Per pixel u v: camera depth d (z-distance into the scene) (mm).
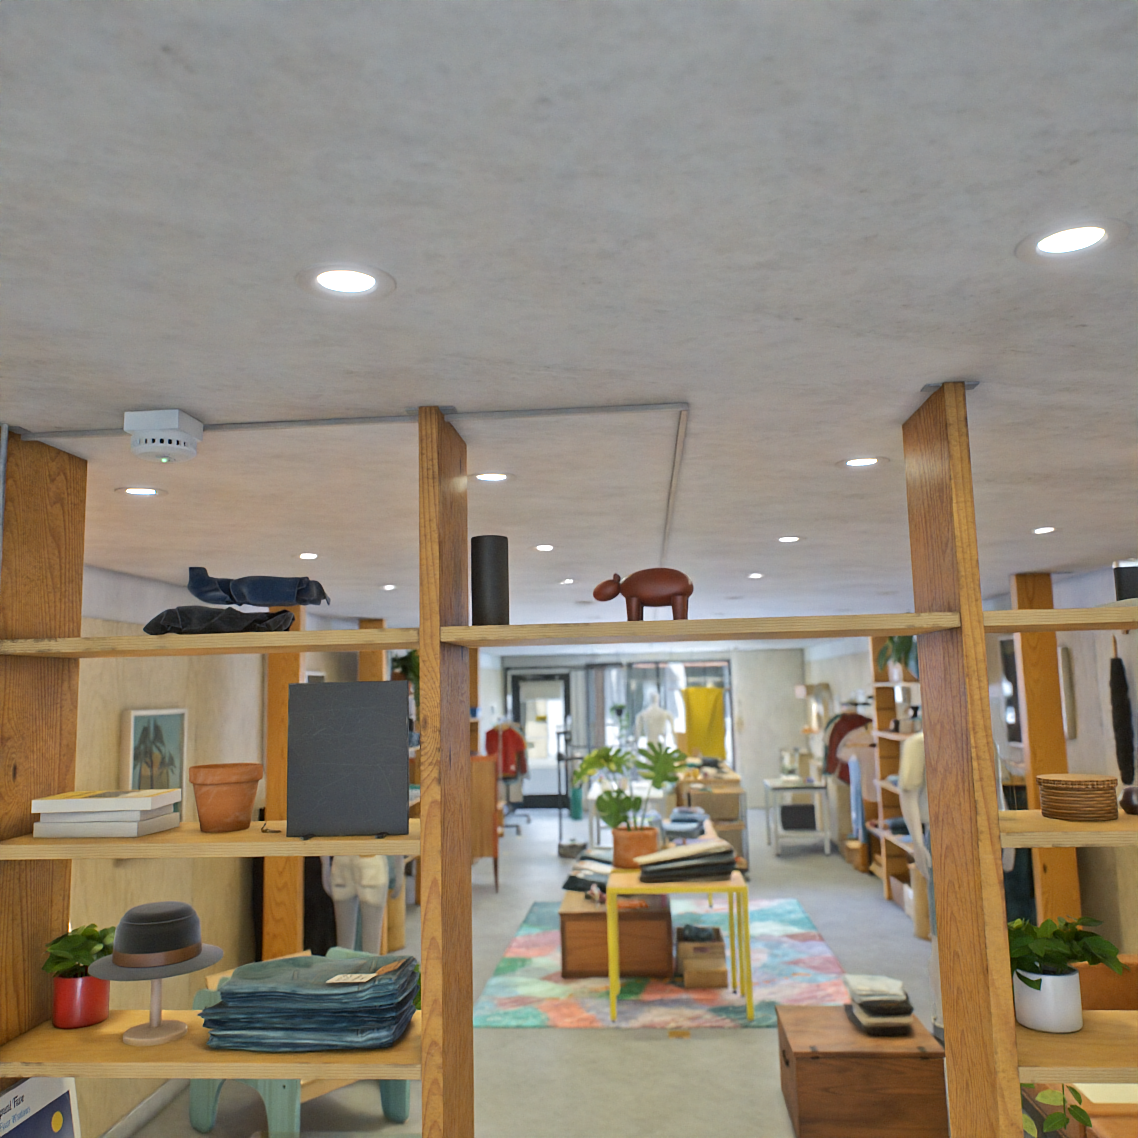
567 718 15082
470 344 1646
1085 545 4336
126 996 4369
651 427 2198
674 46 894
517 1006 5989
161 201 1149
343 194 1143
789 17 858
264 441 2238
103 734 4258
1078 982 1939
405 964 2020
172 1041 1987
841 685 12605
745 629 1889
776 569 4955
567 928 6599
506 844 12370
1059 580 5860
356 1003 1900
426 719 1911
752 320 1569
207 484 2672
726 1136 4200
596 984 6398
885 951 7029
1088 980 4208
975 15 862
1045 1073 1749
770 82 950
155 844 1927
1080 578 5605
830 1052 4126
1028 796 5319
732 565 4747
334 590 5440
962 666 1858
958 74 945
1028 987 1943
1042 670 5329
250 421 2073
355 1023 1912
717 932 7003
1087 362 1818
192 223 1204
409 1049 1910
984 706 1832
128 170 1080
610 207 1189
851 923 7872
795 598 6650
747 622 1890
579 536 3735
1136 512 3495
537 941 7528
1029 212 1228
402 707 1986
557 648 13670
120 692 4406
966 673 1842
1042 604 5372
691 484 2827
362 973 2017
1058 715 5293
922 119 1019
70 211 1167
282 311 1486
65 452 2285
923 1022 5546
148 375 1764
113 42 870
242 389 1857
